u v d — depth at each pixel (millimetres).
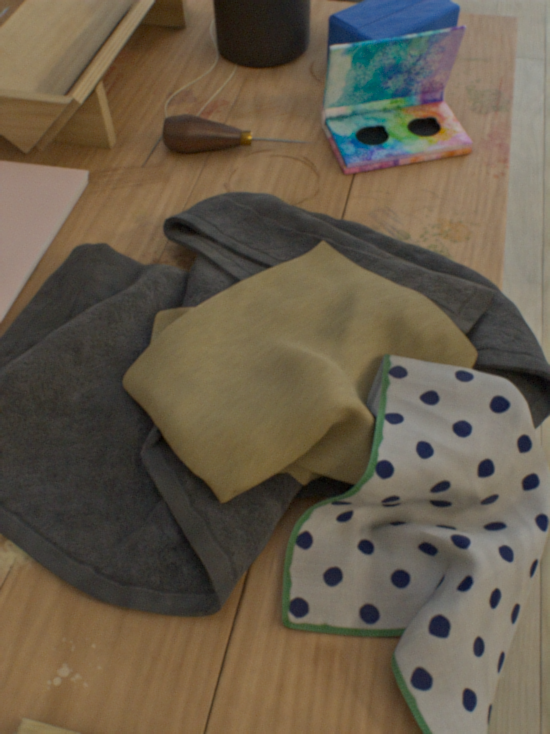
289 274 444
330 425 345
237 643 330
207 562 331
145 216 519
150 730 308
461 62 637
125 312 419
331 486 365
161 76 636
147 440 368
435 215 511
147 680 321
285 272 445
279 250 468
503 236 496
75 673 324
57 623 338
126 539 357
